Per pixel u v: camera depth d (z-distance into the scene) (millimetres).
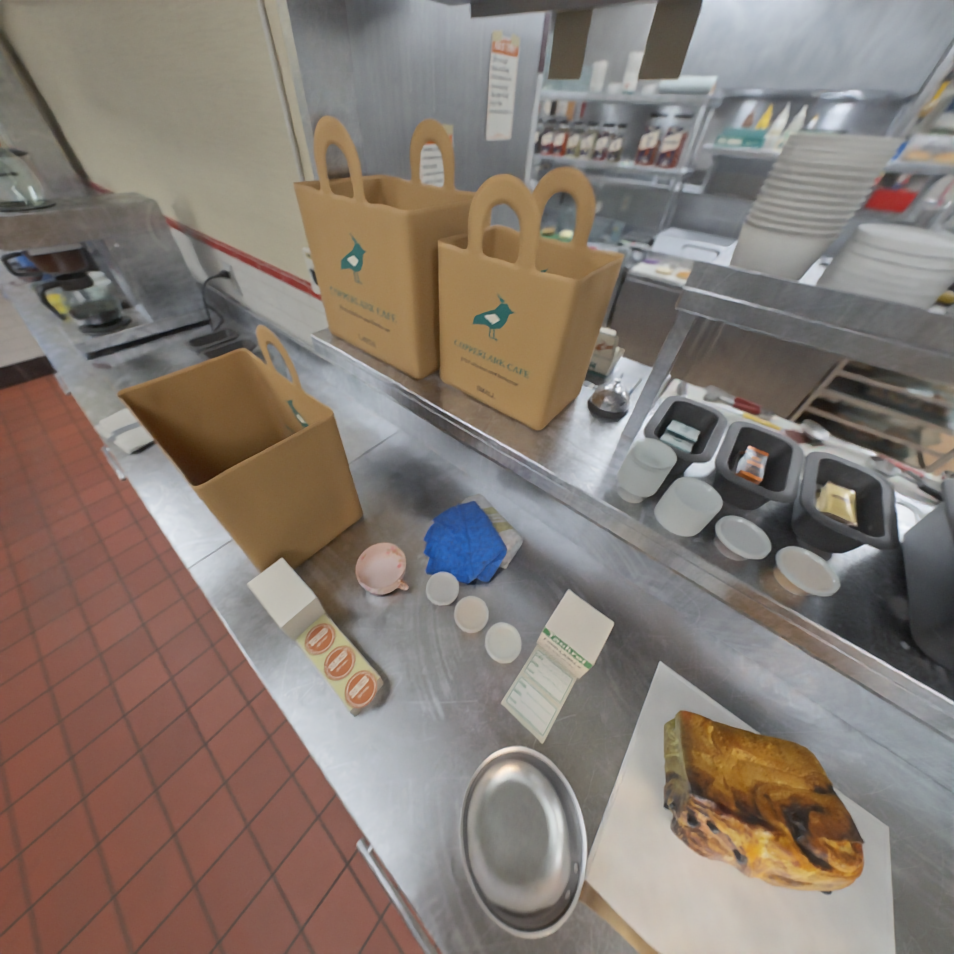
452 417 685
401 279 629
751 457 557
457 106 977
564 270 636
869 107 3656
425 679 597
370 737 540
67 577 1598
